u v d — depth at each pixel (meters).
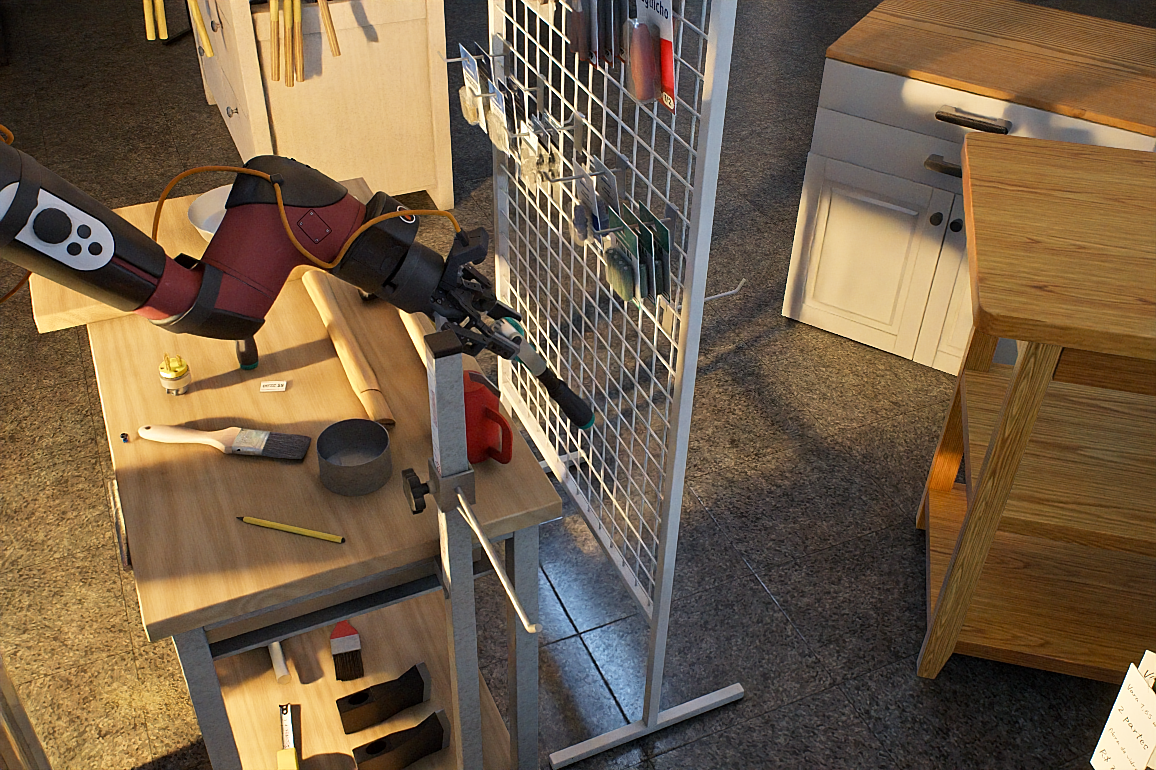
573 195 1.824
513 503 1.393
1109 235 1.804
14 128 4.016
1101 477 2.025
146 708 2.140
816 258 3.048
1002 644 2.145
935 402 2.913
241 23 3.022
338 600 1.435
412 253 1.212
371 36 3.215
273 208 1.137
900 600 2.389
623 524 2.546
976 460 2.054
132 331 1.656
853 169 2.845
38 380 2.906
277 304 1.717
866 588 2.413
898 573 2.448
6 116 4.089
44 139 3.955
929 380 2.984
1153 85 2.593
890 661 2.263
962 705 2.184
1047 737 2.132
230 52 3.285
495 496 1.402
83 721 2.115
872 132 2.767
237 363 1.601
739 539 2.518
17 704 1.763
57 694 2.161
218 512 1.370
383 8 3.172
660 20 1.306
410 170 3.516
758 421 2.838
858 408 2.887
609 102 4.290
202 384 1.562
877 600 2.387
